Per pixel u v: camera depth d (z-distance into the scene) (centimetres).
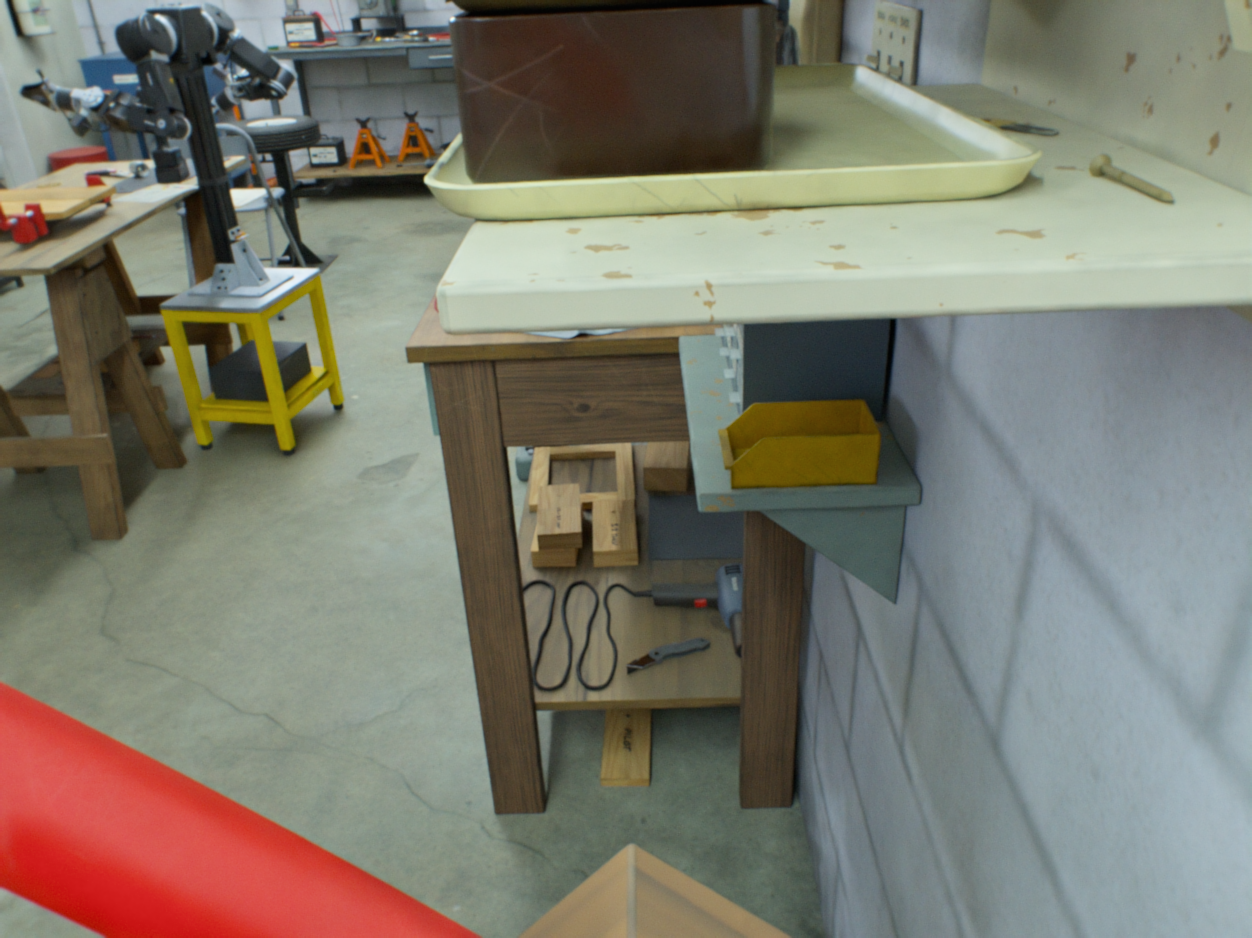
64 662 214.9
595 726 190.0
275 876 9.4
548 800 174.1
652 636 178.6
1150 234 32.5
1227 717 41.9
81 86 601.8
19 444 252.2
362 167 598.8
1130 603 50.1
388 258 486.8
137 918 8.8
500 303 31.3
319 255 494.4
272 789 179.4
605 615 184.8
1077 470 55.8
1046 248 31.7
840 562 95.7
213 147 275.2
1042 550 61.2
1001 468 67.8
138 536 260.9
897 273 30.8
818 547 94.9
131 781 9.1
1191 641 44.5
